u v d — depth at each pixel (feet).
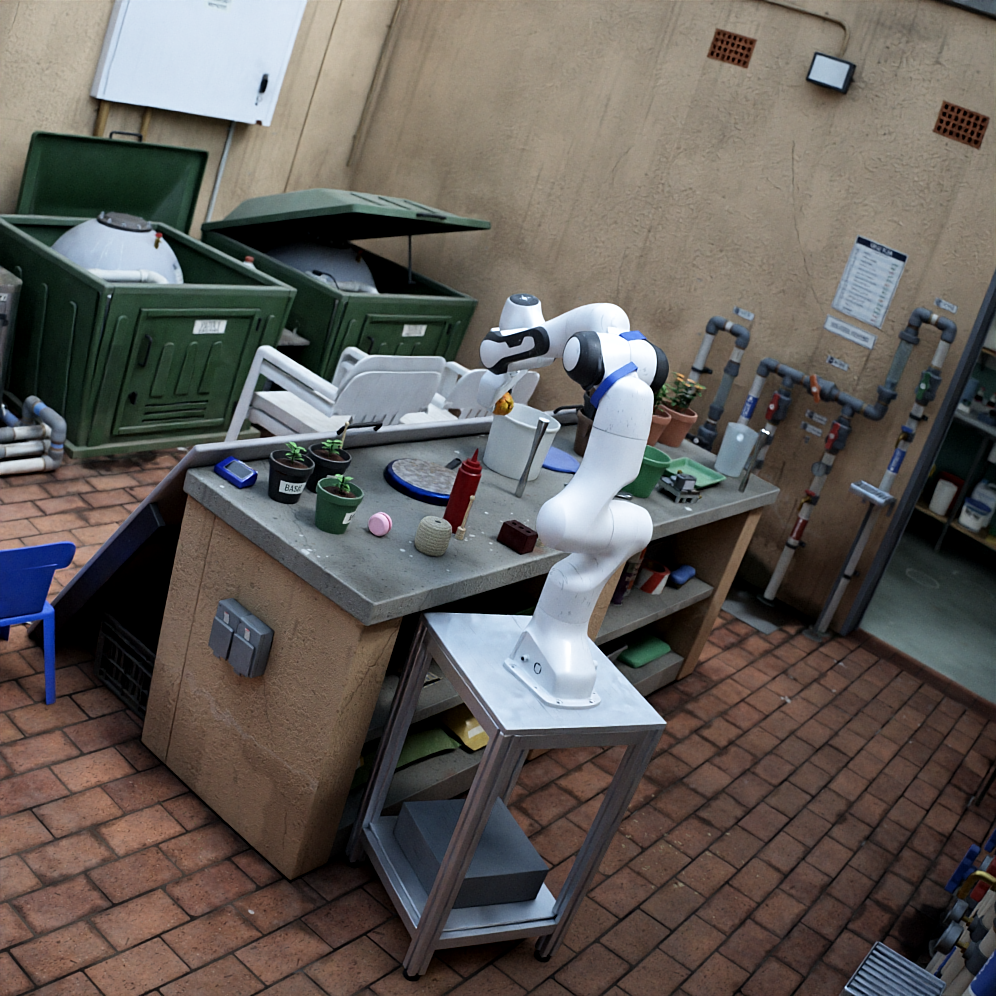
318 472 8.270
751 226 16.356
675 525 10.525
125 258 14.564
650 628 13.385
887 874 10.525
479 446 10.615
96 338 13.095
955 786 12.769
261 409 13.413
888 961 5.422
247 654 7.716
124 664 9.866
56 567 8.395
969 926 6.777
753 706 13.233
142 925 7.114
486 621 7.860
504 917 7.738
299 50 18.341
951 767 13.213
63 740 8.651
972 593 20.471
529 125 18.468
